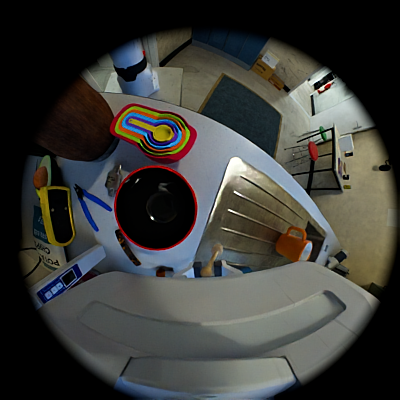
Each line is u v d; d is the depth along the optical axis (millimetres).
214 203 217
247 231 252
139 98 127
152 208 181
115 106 117
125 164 159
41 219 88
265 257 293
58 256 114
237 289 51
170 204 188
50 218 83
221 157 203
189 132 129
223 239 239
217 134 189
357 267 523
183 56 564
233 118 987
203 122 176
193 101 836
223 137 194
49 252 97
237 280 60
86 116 53
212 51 582
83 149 81
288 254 239
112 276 60
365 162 499
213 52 598
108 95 101
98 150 107
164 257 217
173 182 146
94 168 140
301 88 1085
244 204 235
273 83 911
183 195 161
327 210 1117
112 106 114
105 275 58
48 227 80
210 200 216
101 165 144
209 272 88
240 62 690
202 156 193
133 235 128
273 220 269
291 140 1267
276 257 305
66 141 52
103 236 172
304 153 1402
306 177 1515
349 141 516
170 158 132
